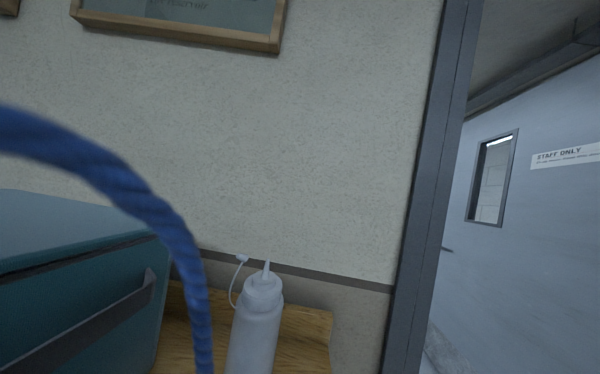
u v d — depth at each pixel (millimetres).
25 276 93
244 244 320
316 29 316
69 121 334
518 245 751
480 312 861
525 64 1048
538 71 961
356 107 312
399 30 310
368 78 312
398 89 310
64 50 335
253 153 320
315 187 315
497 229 849
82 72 334
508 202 821
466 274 972
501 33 903
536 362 634
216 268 322
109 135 331
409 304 296
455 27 294
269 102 319
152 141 327
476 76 1194
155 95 328
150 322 187
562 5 753
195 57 325
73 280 114
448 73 295
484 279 869
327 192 314
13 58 339
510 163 840
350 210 312
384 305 309
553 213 658
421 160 296
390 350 297
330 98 314
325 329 277
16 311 92
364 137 312
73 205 194
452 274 1065
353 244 312
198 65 324
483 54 1031
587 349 529
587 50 814
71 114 334
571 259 593
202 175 323
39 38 337
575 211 603
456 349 953
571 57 857
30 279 95
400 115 309
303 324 279
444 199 294
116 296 145
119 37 331
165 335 249
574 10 763
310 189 315
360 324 311
